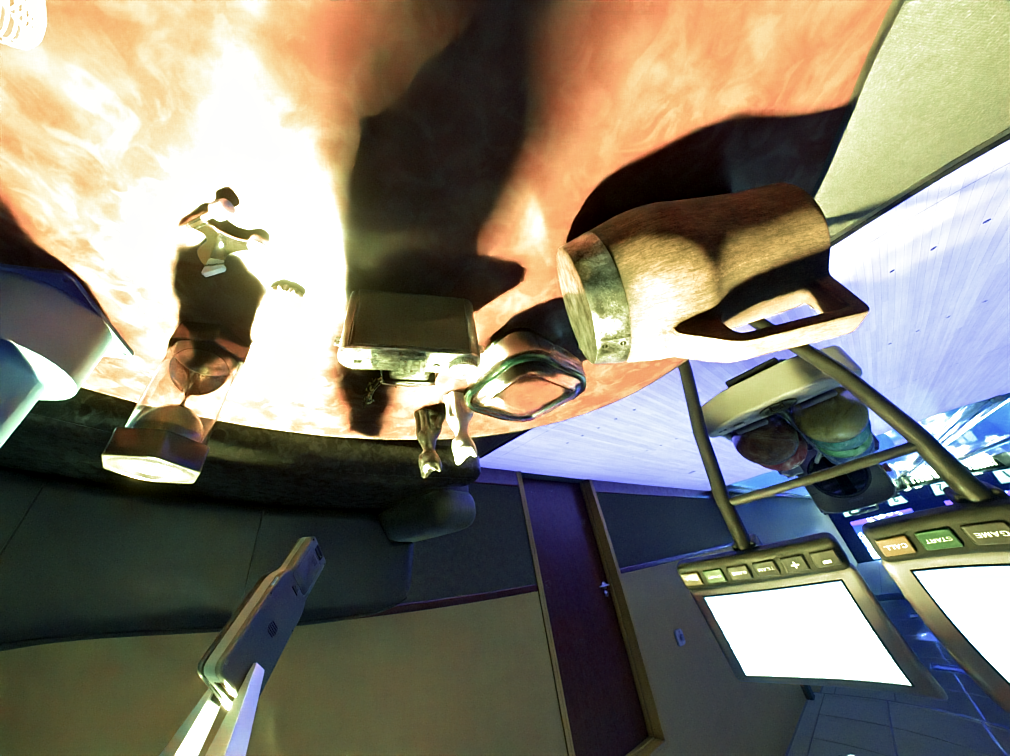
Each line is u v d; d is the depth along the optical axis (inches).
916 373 74.89
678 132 8.06
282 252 10.01
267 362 14.60
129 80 5.66
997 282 44.15
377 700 49.37
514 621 72.65
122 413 26.57
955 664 140.75
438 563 70.46
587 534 111.74
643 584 107.53
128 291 10.21
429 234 10.17
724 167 8.95
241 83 6.17
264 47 5.71
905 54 19.65
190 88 6.03
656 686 84.74
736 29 6.07
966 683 126.79
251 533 44.33
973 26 18.86
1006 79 21.60
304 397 17.50
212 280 10.47
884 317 50.12
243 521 44.41
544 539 98.71
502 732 56.72
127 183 7.37
